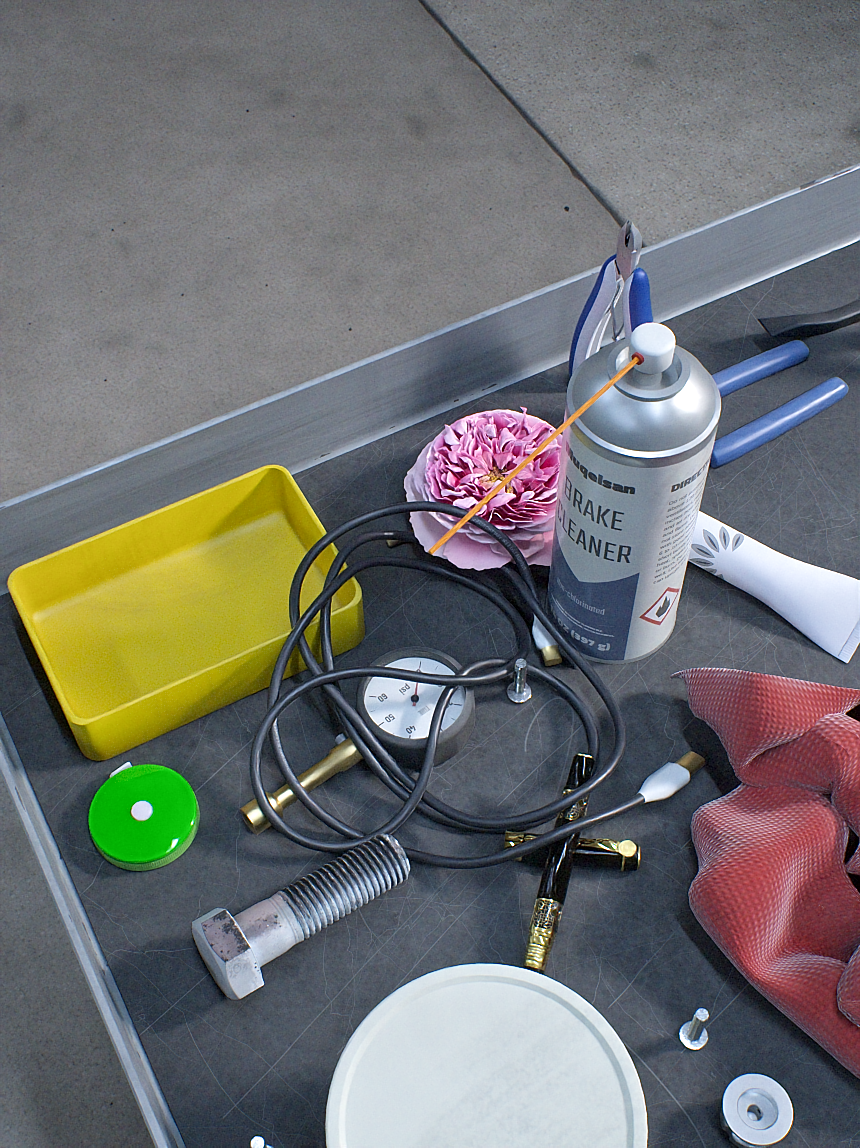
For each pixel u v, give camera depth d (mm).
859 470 799
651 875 666
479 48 2329
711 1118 604
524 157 2176
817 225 878
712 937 628
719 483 795
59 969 1473
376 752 682
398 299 2009
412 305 2003
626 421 599
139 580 762
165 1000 635
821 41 2330
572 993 560
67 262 2059
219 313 1998
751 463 803
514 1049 550
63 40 2354
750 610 748
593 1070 545
